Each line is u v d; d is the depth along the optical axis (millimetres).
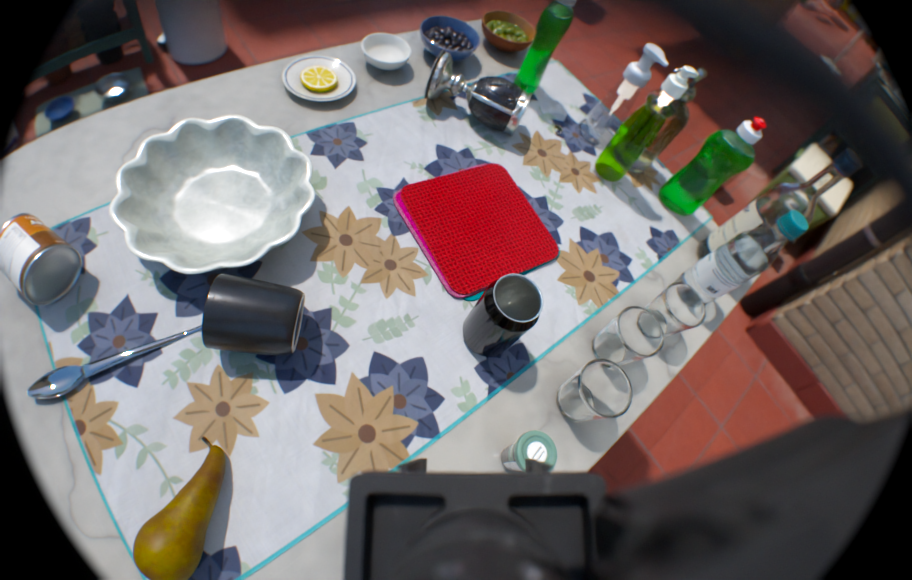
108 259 451
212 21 1515
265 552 365
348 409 450
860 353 1334
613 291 624
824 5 6084
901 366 1208
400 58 736
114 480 354
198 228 486
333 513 398
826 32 4919
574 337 569
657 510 54
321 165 595
